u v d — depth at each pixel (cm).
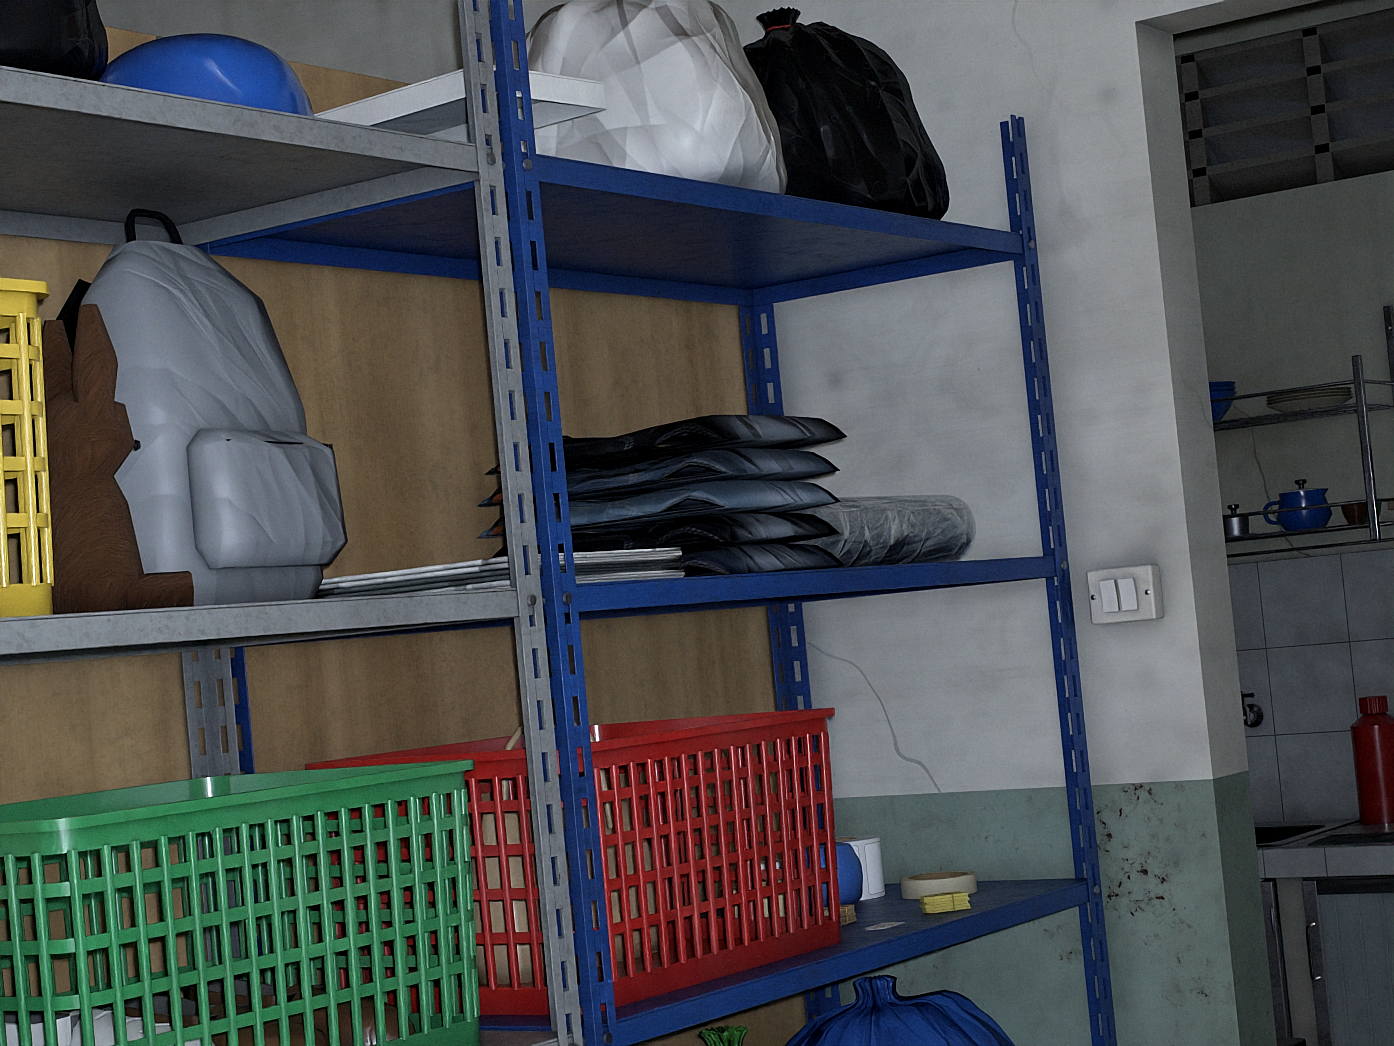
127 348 237.5
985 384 354.0
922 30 358.6
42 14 210.0
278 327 290.6
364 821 233.5
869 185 324.7
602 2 304.3
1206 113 605.8
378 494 301.6
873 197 324.9
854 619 366.5
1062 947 348.9
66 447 221.2
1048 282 348.3
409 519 305.7
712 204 282.2
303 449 245.8
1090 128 344.4
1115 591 339.5
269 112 225.7
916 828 361.4
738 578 278.9
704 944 305.5
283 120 227.0
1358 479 582.4
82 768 260.5
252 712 281.0
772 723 288.9
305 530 243.9
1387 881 522.1
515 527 247.6
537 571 249.8
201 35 239.4
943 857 359.0
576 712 328.4
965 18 354.7
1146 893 341.8
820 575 292.7
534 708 247.2
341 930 280.5
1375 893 524.2
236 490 236.1
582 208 289.7
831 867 297.7
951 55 356.1
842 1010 338.3
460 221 290.7
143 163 242.3
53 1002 205.6
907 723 361.9
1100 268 343.9
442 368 313.5
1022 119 346.2
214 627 213.8
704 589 273.3
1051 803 349.4
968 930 312.2
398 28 412.5
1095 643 345.3
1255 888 344.0
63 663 259.8
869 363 364.3
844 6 365.6
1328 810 586.8
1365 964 525.5
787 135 328.6
